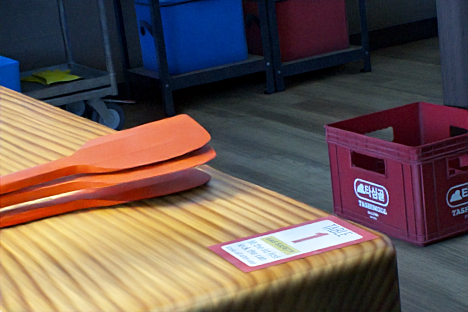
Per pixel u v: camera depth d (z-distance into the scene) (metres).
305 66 4.507
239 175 3.380
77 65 4.308
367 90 4.299
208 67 4.378
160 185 0.598
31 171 0.579
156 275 0.481
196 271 0.480
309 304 0.475
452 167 2.859
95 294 0.469
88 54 4.534
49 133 0.781
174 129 0.606
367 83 4.423
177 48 4.305
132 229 0.548
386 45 5.123
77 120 0.811
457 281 2.375
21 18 4.388
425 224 2.578
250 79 4.808
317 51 4.573
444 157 2.562
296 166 3.396
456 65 2.872
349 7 5.014
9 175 0.577
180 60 4.321
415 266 2.488
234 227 0.531
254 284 0.463
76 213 0.586
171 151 0.582
